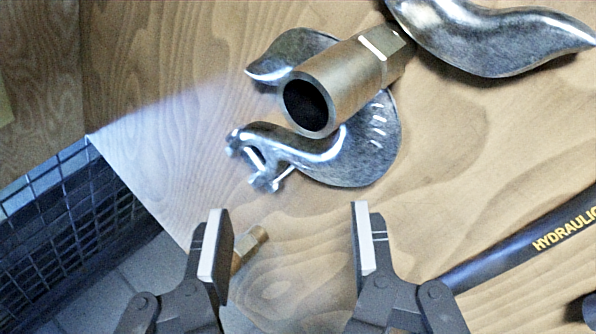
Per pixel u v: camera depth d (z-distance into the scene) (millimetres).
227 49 247
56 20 329
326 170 218
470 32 136
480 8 136
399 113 194
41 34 326
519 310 206
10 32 296
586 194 144
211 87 277
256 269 377
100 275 983
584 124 140
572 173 153
